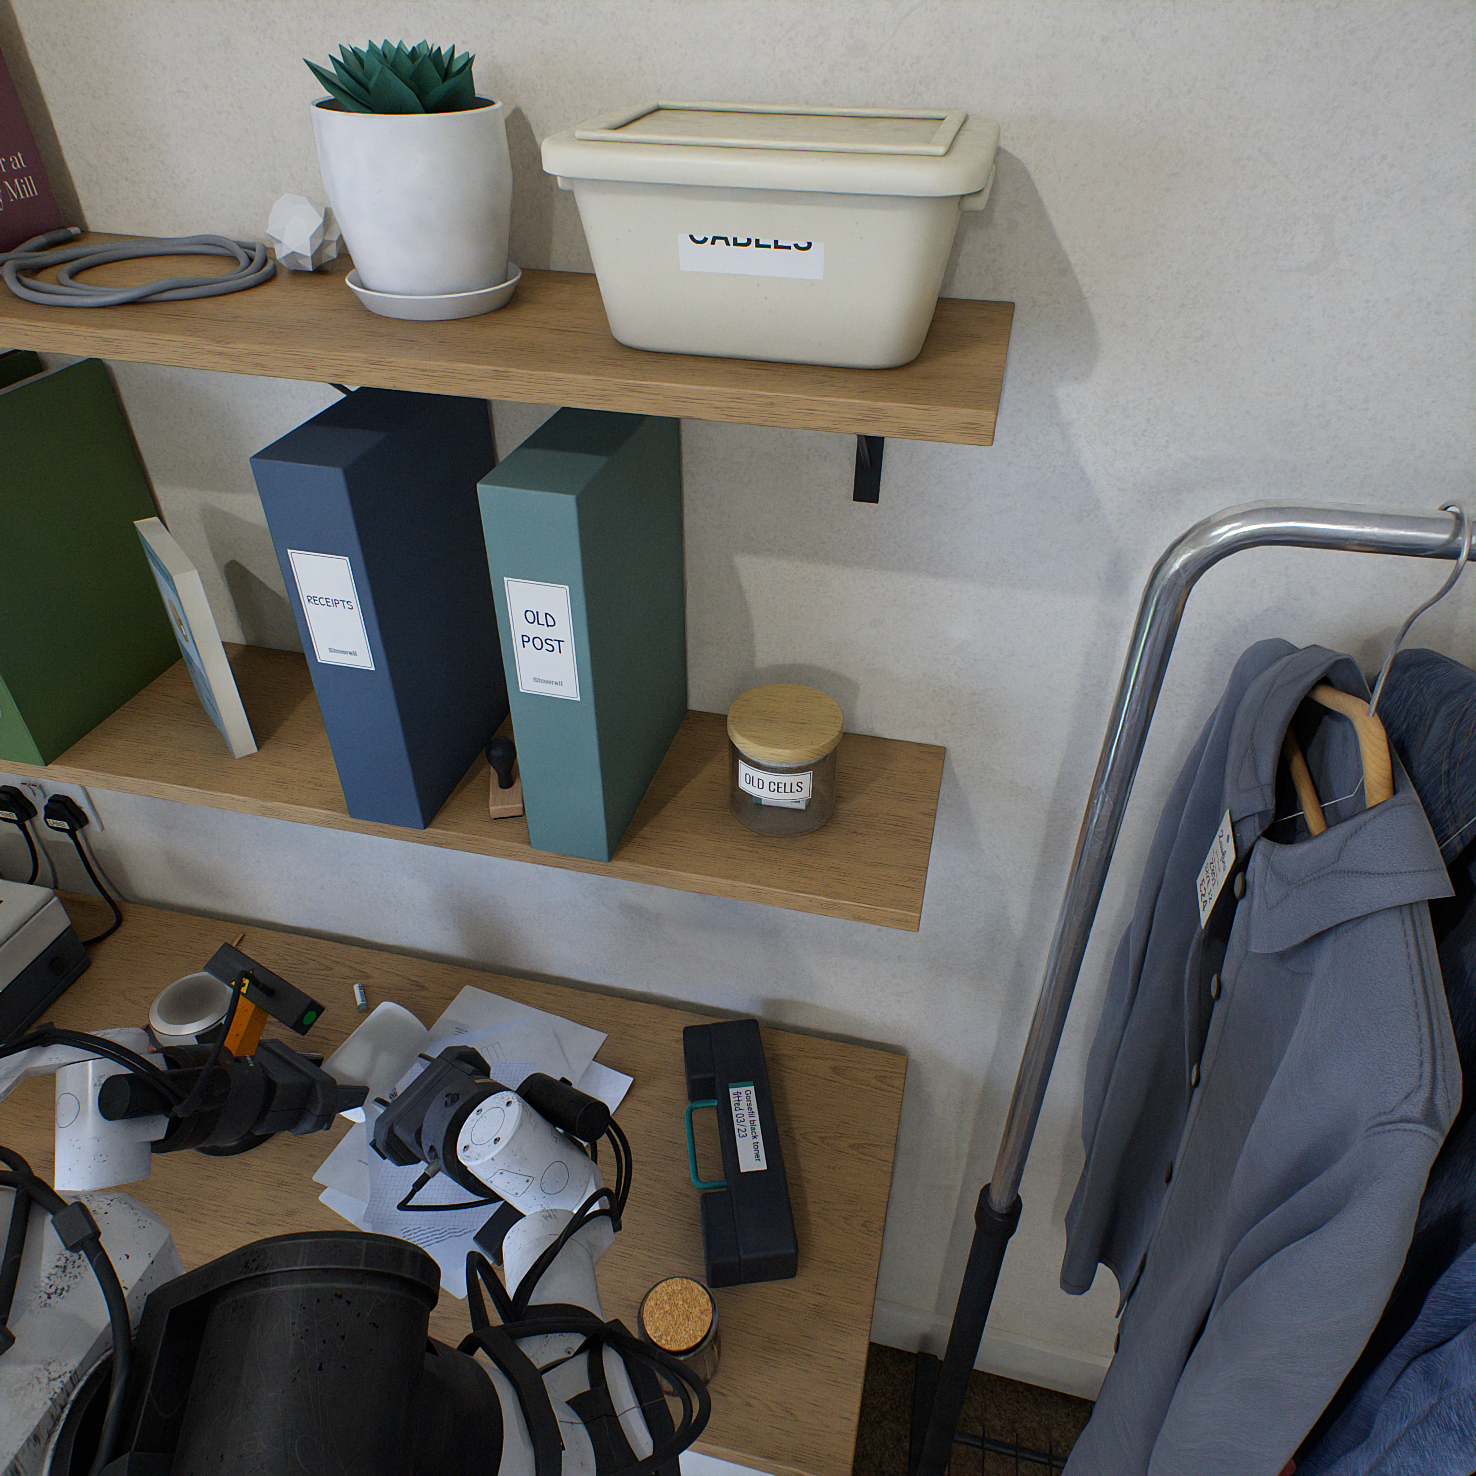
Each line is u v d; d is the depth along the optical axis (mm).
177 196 940
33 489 989
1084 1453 949
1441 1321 648
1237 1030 752
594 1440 610
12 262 829
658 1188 1199
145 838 1485
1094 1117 1138
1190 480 875
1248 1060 739
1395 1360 697
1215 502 880
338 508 791
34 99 922
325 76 724
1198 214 768
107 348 764
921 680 1043
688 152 625
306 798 1011
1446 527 574
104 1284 461
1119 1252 1189
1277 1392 671
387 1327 451
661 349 721
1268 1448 713
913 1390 1655
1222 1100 775
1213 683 973
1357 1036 556
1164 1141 1072
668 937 1351
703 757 1064
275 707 1128
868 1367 1758
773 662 1072
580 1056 1335
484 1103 907
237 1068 976
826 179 612
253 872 1474
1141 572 929
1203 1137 805
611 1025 1374
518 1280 788
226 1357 433
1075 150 763
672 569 987
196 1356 469
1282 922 647
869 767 1052
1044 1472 1646
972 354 726
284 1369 426
